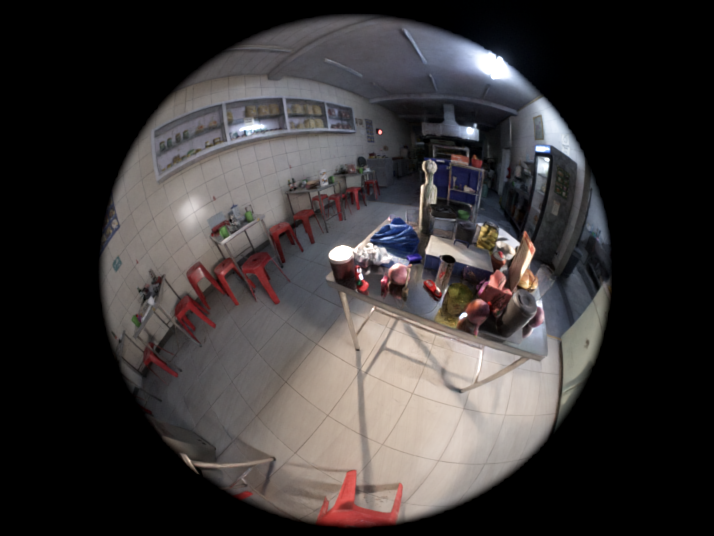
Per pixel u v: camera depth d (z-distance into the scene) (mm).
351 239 2314
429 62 806
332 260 530
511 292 375
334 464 446
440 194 2658
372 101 3224
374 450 520
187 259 1367
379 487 278
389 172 4535
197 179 1154
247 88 886
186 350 1013
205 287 1699
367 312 1344
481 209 2981
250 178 1873
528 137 1145
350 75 1625
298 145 2323
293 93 1569
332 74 1506
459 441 427
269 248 2488
